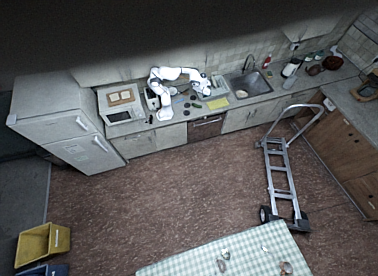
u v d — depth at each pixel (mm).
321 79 2729
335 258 2502
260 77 2807
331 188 2904
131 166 3073
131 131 2342
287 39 2644
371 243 2588
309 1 249
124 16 208
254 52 2648
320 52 2858
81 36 207
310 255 2508
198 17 223
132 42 222
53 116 1799
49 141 2047
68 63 225
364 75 2743
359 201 2655
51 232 2261
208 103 2540
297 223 2447
